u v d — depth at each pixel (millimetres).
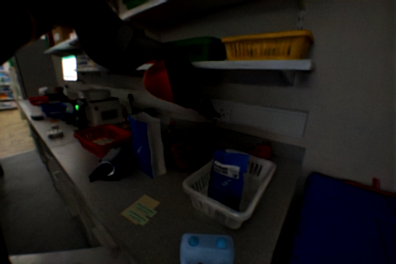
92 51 380
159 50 445
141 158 555
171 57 461
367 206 434
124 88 1359
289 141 674
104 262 333
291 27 569
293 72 576
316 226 381
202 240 254
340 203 450
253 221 386
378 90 468
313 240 348
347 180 574
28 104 1796
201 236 262
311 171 647
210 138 762
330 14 493
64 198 1302
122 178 543
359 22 456
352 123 528
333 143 577
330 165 599
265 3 599
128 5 806
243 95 751
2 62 207
